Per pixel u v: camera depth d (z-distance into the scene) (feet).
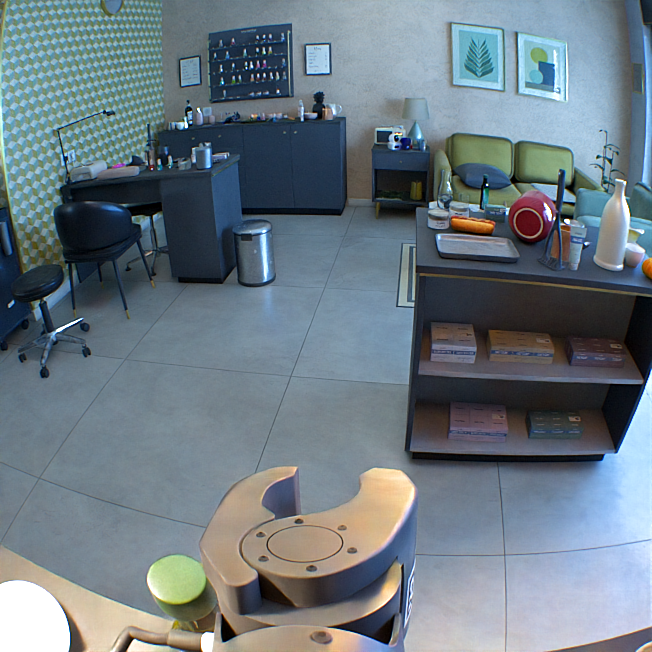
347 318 8.846
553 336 5.483
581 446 5.352
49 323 7.669
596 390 5.768
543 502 5.057
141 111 12.333
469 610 3.942
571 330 5.397
